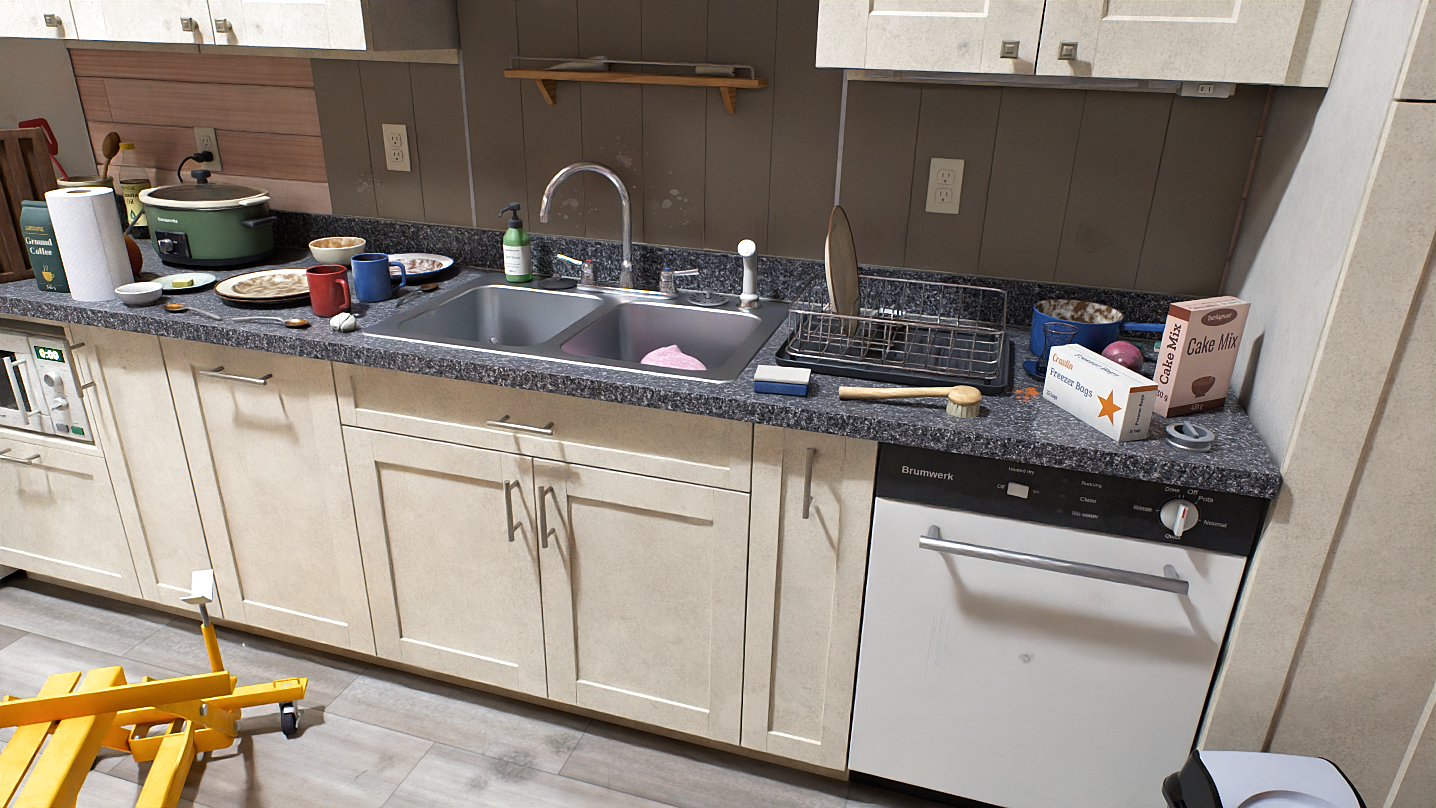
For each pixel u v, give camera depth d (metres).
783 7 1.897
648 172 2.120
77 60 2.503
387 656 2.133
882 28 1.541
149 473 2.158
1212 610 1.488
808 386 1.579
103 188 2.008
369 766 1.967
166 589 2.289
